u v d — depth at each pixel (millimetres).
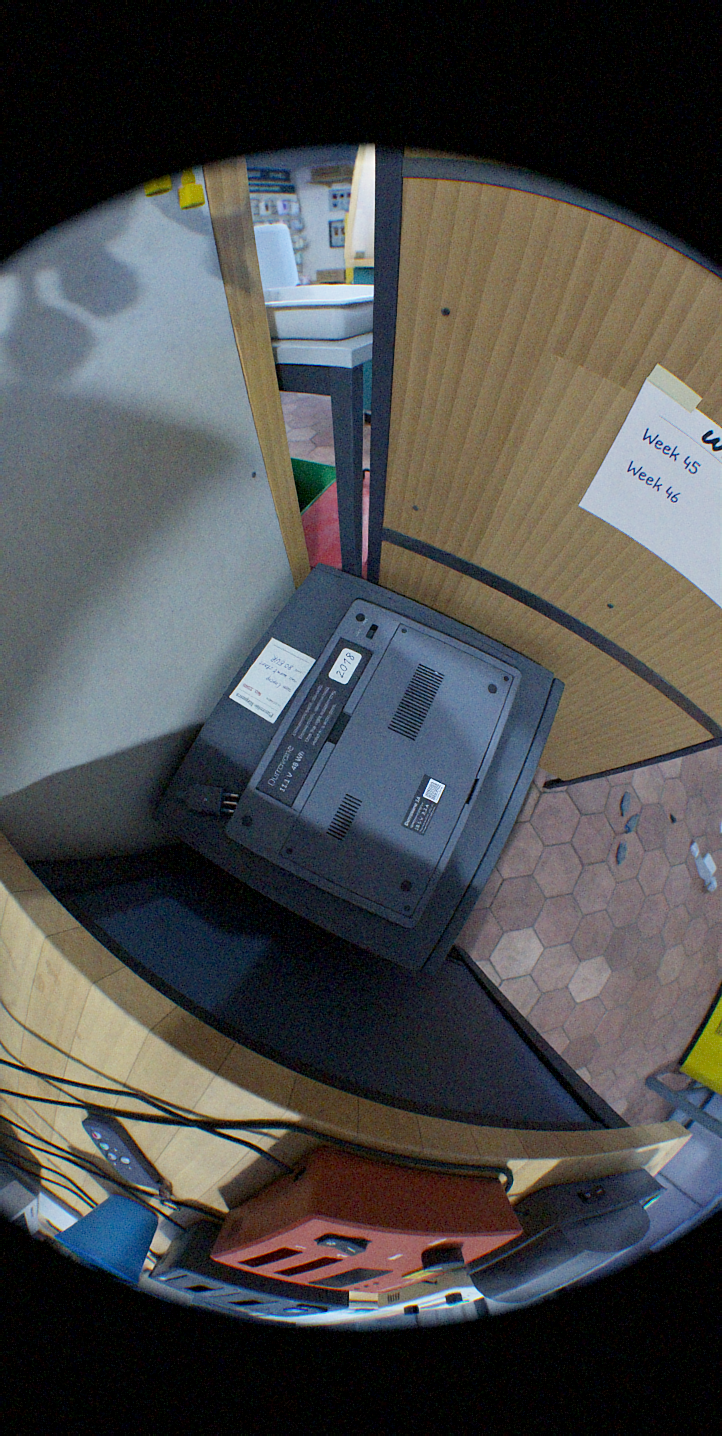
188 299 90
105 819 340
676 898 837
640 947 806
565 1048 731
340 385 226
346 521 417
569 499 240
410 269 93
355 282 583
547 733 422
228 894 476
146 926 270
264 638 452
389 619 427
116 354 93
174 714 392
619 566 268
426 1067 244
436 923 365
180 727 417
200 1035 144
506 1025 406
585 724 557
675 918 819
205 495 255
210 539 297
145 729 352
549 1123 159
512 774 406
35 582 156
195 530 272
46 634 185
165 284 67
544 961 819
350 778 380
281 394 1533
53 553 158
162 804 399
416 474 303
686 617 258
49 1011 120
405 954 357
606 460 183
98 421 124
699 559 196
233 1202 82
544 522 280
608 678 422
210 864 557
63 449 117
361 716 397
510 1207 59
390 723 395
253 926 415
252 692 433
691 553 198
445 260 77
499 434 218
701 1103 432
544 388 156
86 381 94
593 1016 754
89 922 209
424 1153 103
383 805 373
